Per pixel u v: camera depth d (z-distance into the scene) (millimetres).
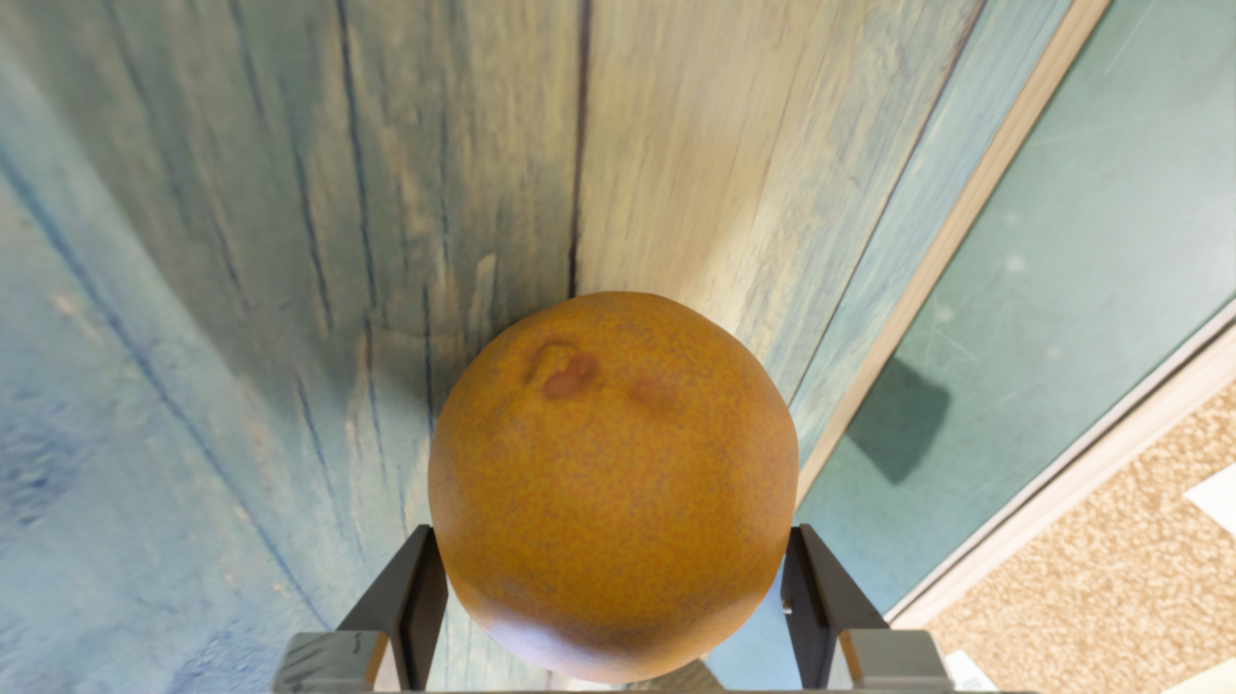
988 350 372
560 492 116
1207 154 263
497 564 124
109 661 148
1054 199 312
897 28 181
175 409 116
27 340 94
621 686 607
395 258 124
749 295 233
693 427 122
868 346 377
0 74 74
